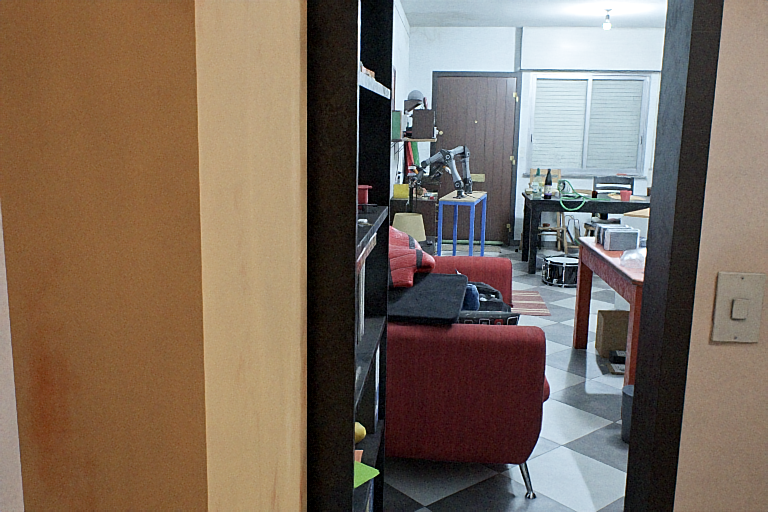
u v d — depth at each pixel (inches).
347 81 54.31
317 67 54.33
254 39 38.19
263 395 42.85
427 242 224.96
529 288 255.16
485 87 335.24
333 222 56.33
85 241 31.38
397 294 113.72
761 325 46.96
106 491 33.46
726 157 45.30
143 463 33.04
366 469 79.57
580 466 121.29
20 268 31.88
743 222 45.91
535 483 115.17
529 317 216.08
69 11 29.67
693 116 45.06
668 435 48.85
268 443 44.55
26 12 29.84
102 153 30.61
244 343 38.31
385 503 108.19
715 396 48.07
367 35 85.70
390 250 118.50
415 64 336.21
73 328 32.16
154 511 33.43
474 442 109.73
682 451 48.94
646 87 330.57
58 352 32.43
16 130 30.77
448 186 344.90
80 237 31.37
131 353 32.12
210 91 31.45
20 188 31.22
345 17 53.50
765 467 48.62
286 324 48.53
